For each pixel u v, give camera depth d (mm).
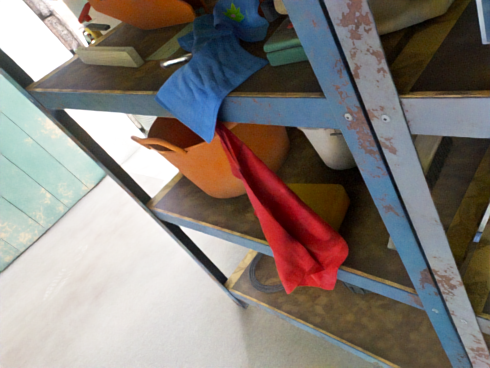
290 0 381
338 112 458
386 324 1157
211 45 620
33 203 2470
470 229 748
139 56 803
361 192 919
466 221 763
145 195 1241
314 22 385
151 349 1593
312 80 496
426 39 457
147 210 1225
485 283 670
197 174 1025
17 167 2403
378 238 811
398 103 402
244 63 610
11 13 2335
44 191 2505
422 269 617
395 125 426
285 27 561
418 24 508
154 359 1555
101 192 2639
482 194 791
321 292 1312
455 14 470
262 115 548
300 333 1383
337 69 411
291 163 1101
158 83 699
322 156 993
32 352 1846
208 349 1487
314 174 1030
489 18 387
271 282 1420
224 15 695
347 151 948
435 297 660
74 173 2617
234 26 670
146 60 816
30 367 1788
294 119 516
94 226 2381
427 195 482
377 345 1127
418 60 434
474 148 881
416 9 478
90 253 2205
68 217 2569
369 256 790
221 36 635
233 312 1556
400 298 742
